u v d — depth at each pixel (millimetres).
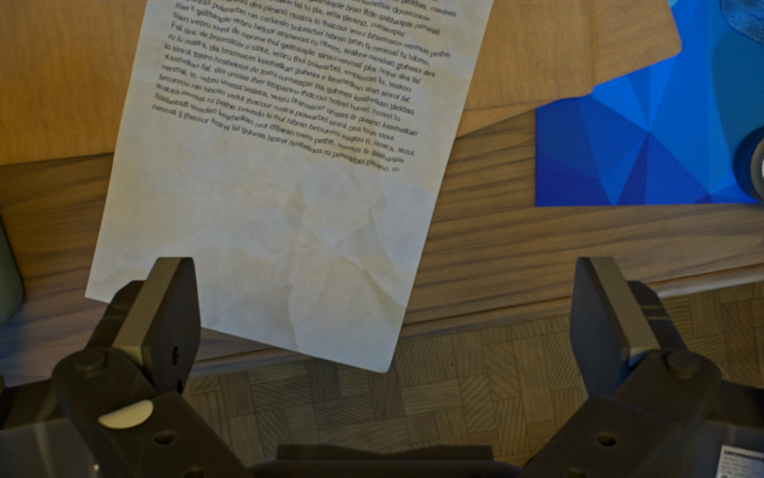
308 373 1117
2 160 399
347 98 389
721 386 143
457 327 412
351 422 1125
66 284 410
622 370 149
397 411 1123
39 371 416
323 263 407
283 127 392
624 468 111
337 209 402
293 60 388
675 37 386
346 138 393
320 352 413
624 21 385
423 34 386
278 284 408
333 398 1121
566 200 399
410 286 408
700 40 389
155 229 405
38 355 415
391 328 411
